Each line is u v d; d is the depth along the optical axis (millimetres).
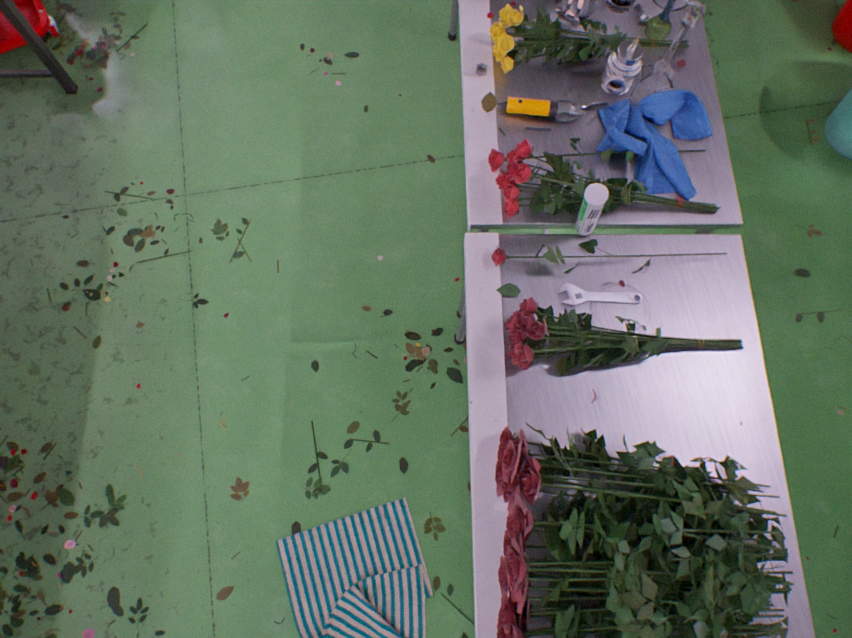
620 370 1488
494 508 1380
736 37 2880
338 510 2182
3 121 2659
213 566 2117
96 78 2738
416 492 2207
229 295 2429
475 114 1709
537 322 1354
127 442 2242
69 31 2816
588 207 1400
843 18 2810
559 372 1480
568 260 1577
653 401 1466
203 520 2163
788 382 2362
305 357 2355
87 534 2141
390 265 2482
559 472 1370
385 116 2705
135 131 2656
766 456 1430
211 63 2776
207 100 2713
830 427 2310
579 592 1298
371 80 2763
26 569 2102
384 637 2037
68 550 2124
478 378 1473
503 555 1349
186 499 2184
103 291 2424
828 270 2513
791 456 2273
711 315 1537
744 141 2700
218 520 2164
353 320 2406
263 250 2492
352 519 2171
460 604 2094
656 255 1546
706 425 1450
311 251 2495
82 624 2053
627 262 1578
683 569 1162
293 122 2686
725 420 1455
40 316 2386
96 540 2136
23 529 2142
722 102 2763
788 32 2895
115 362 2335
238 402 2296
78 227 2508
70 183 2571
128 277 2444
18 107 2683
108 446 2237
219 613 2071
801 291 2482
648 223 1615
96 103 2697
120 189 2566
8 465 2207
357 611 2070
